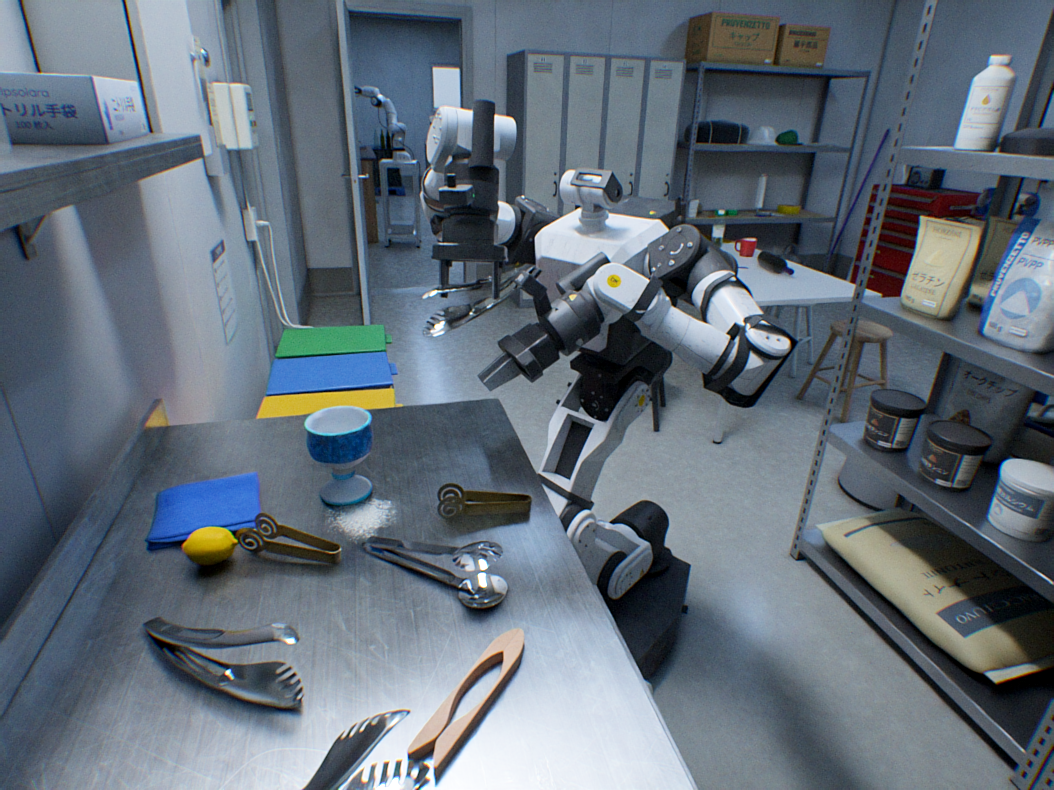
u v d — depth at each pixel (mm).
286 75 4524
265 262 3890
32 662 729
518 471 1148
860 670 1835
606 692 716
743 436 3158
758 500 2633
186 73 1220
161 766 621
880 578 1930
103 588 843
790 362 4139
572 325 991
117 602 820
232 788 603
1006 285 1537
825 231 6240
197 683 710
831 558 2139
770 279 3103
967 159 1517
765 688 1766
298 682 703
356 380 2203
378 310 4904
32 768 615
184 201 1714
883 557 1967
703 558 2277
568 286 1029
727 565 2246
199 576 870
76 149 634
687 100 5352
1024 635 1695
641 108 4673
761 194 5650
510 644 755
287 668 721
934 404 2191
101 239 1151
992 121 1515
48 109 682
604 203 1229
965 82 4914
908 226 4928
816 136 5752
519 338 1020
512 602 842
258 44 3427
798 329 3836
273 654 751
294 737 654
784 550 2334
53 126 689
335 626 794
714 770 1540
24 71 928
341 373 2256
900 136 1695
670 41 5120
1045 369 1403
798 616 2026
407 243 7330
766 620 2006
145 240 1382
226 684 708
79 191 545
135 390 1253
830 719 1681
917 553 1965
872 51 5605
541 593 860
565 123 4574
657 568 1933
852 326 1920
